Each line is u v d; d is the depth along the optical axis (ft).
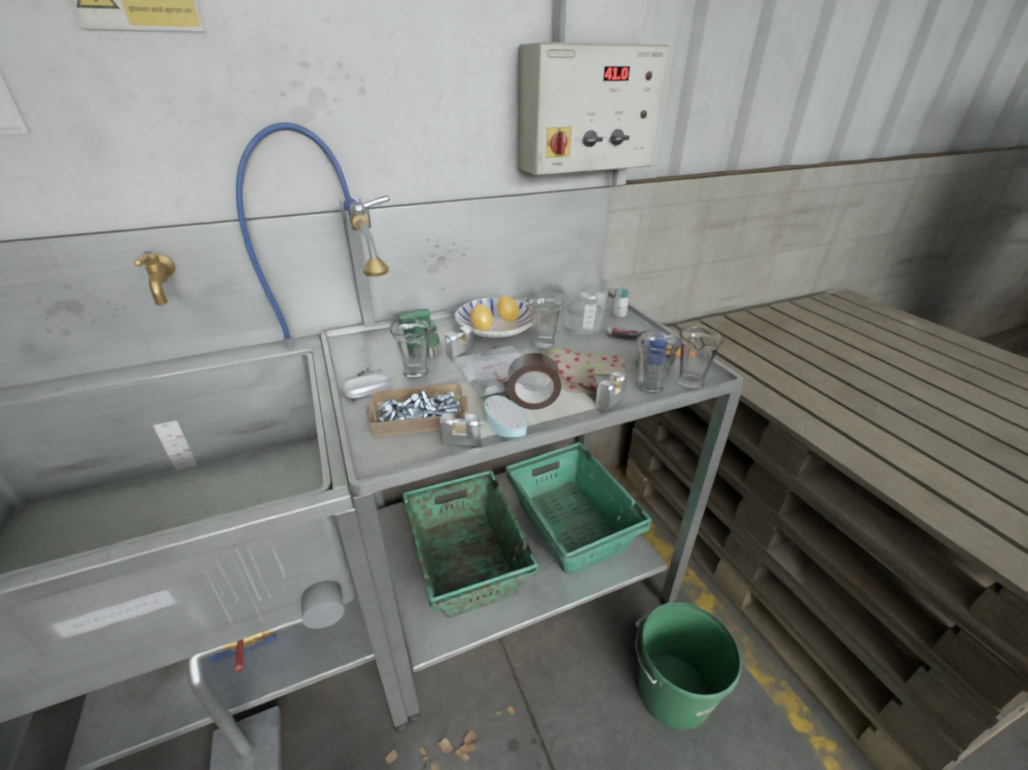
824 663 4.295
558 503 5.524
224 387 3.989
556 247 4.870
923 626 3.554
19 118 2.986
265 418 4.266
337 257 4.103
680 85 4.863
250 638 3.544
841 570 3.949
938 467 3.705
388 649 3.600
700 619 4.467
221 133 3.414
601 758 4.118
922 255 7.465
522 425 3.125
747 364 4.989
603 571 4.812
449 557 4.947
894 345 5.338
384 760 4.104
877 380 4.738
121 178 3.327
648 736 4.254
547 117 3.844
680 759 4.113
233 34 3.181
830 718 4.374
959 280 8.255
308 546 2.929
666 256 5.525
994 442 3.955
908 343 5.377
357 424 3.298
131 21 2.963
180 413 3.957
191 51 3.144
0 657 2.502
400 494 5.779
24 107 2.980
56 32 2.877
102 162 3.248
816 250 6.463
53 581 2.299
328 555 3.029
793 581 4.446
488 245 4.577
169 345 3.941
